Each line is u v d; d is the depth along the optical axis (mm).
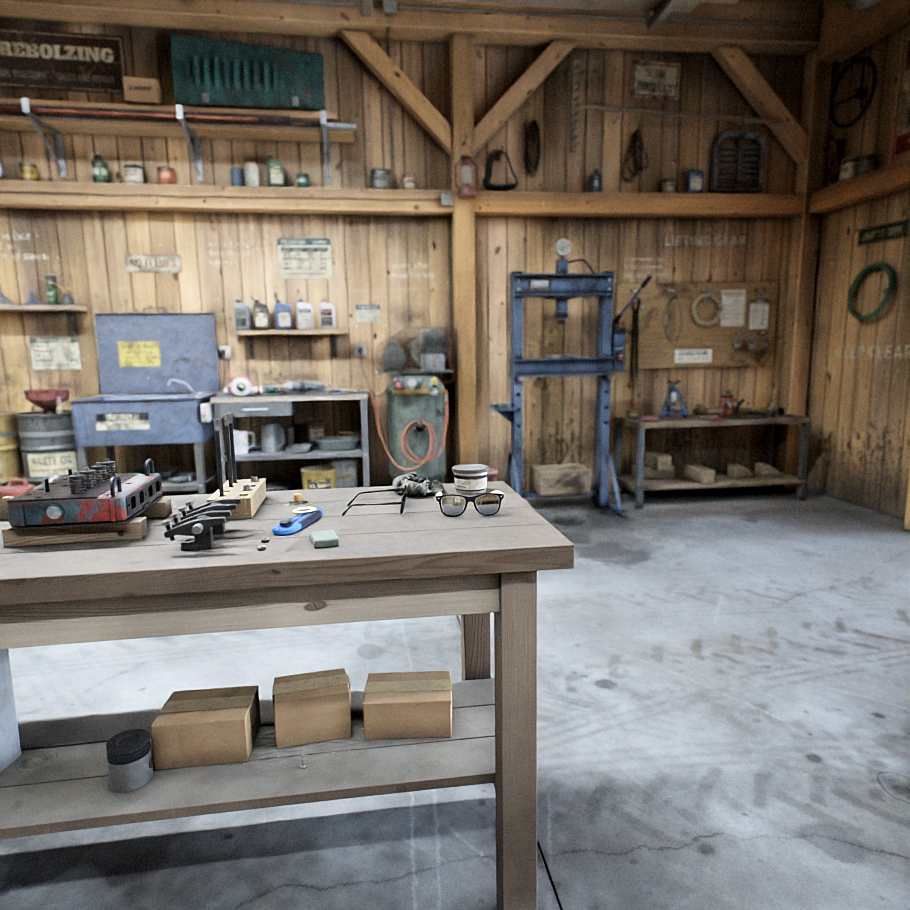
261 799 1294
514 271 4394
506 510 1449
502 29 4401
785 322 5191
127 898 1433
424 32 4401
